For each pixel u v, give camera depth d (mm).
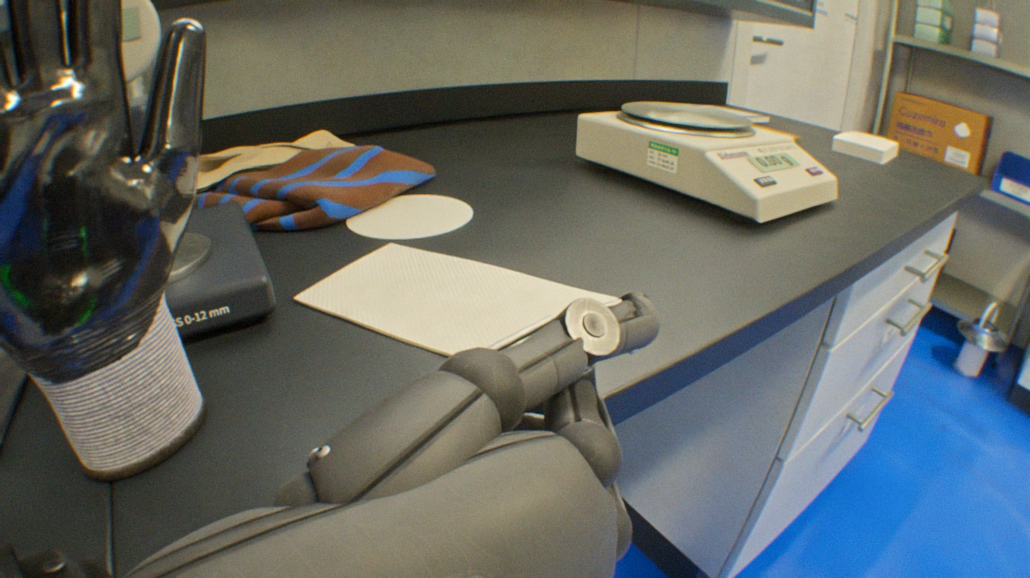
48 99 125
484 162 624
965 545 936
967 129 1513
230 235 333
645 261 376
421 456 76
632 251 391
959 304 1733
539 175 574
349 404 233
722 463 794
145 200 163
